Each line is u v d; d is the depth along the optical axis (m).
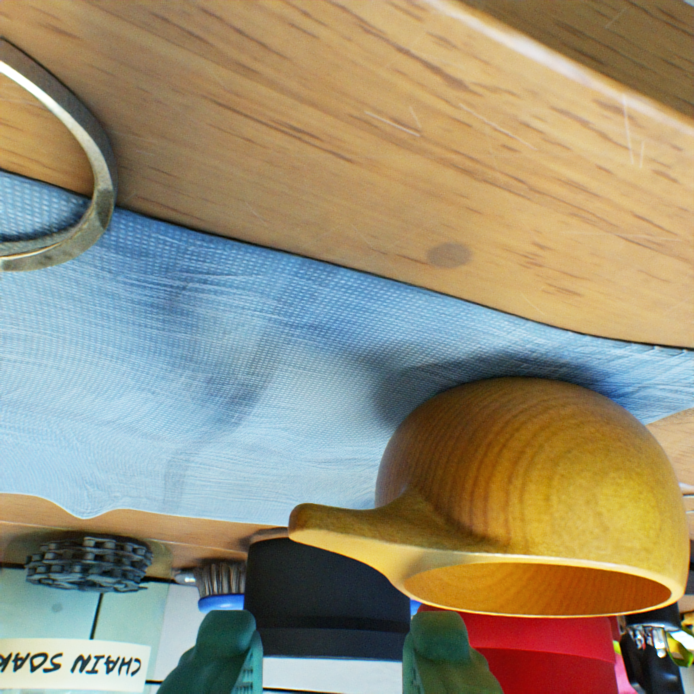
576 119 0.138
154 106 0.141
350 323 0.210
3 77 0.138
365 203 0.162
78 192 0.166
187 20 0.123
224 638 0.200
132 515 0.441
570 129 0.140
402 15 0.120
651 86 0.137
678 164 0.148
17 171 0.161
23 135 0.151
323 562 0.429
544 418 0.203
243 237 0.177
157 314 0.212
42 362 0.247
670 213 0.161
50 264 0.176
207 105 0.139
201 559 0.558
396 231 0.171
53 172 0.160
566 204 0.160
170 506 0.412
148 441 0.312
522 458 0.196
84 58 0.132
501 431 0.202
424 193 0.158
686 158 0.146
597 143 0.143
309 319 0.209
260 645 0.209
